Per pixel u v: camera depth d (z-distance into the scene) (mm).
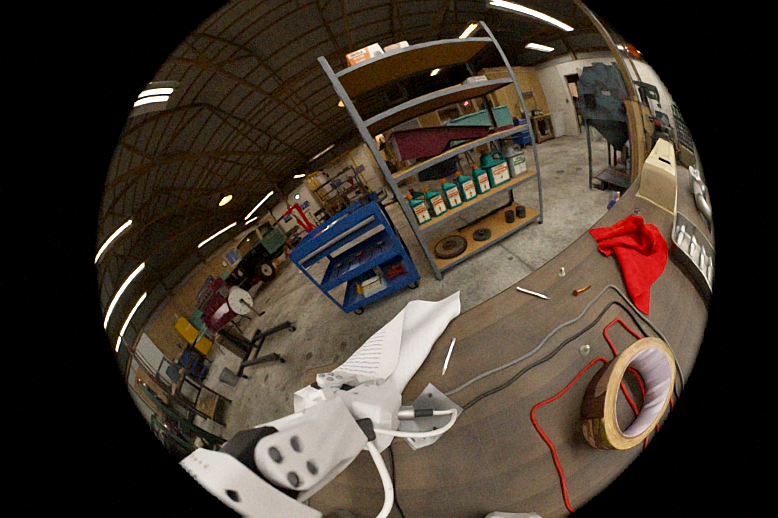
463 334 196
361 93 918
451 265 1333
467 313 217
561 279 174
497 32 2056
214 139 2566
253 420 770
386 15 1661
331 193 8628
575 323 126
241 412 856
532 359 129
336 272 1431
